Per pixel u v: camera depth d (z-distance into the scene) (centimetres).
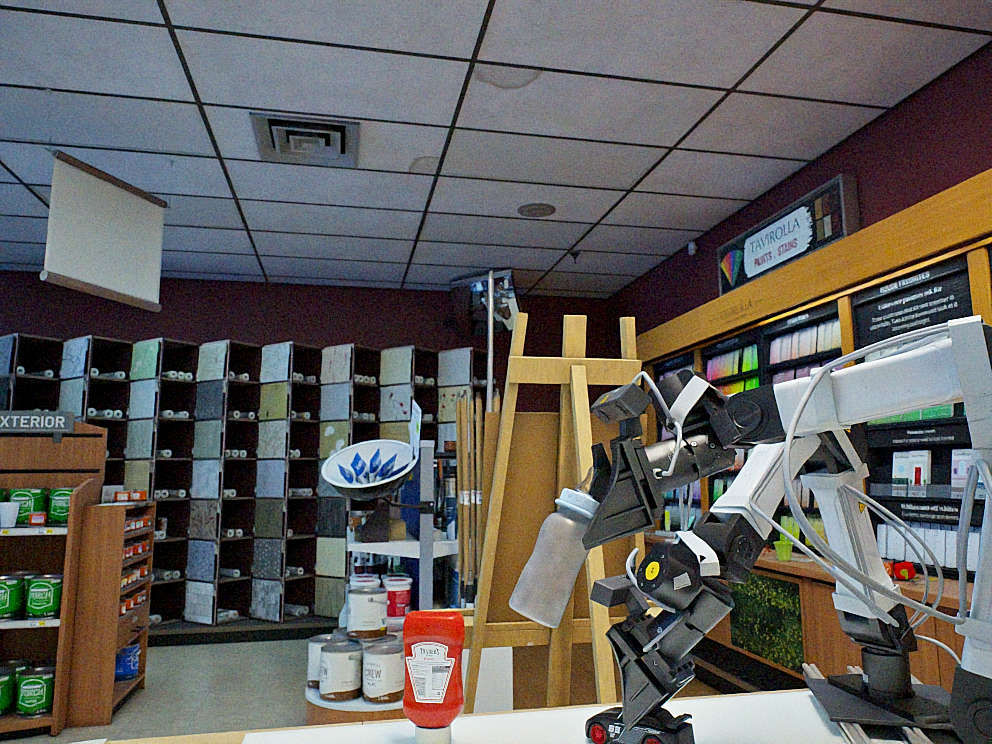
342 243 551.8
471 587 294.9
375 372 610.4
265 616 550.1
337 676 281.9
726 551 90.5
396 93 335.8
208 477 554.5
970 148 308.4
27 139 379.7
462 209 482.9
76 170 345.9
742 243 468.7
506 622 173.1
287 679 435.4
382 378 606.1
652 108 351.1
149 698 399.6
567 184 442.3
